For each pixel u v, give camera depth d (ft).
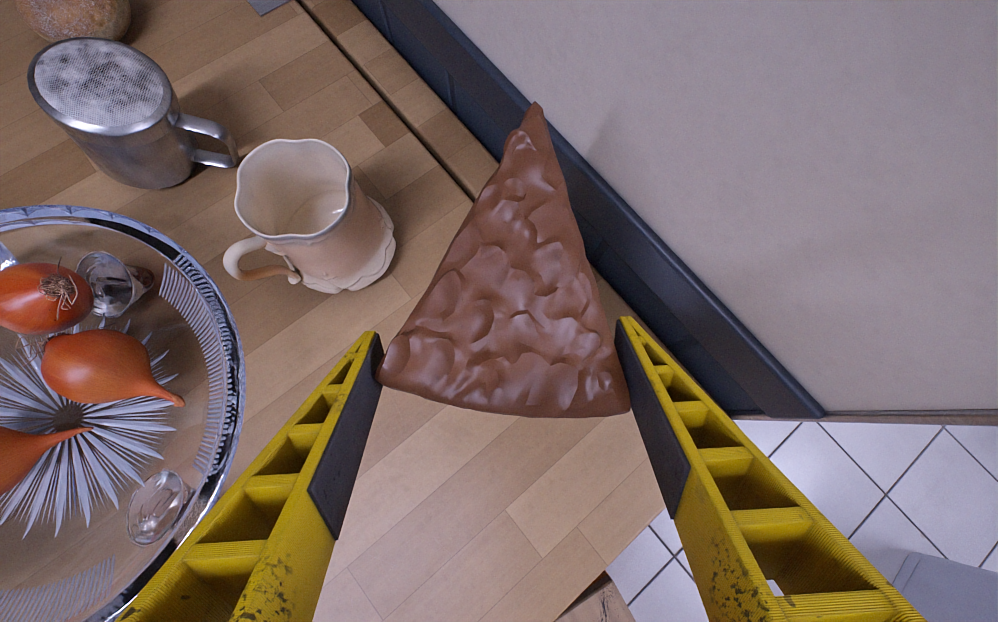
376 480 0.961
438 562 0.926
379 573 0.914
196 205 1.104
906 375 0.576
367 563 0.918
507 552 0.938
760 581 0.233
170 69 1.203
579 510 0.967
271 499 0.311
